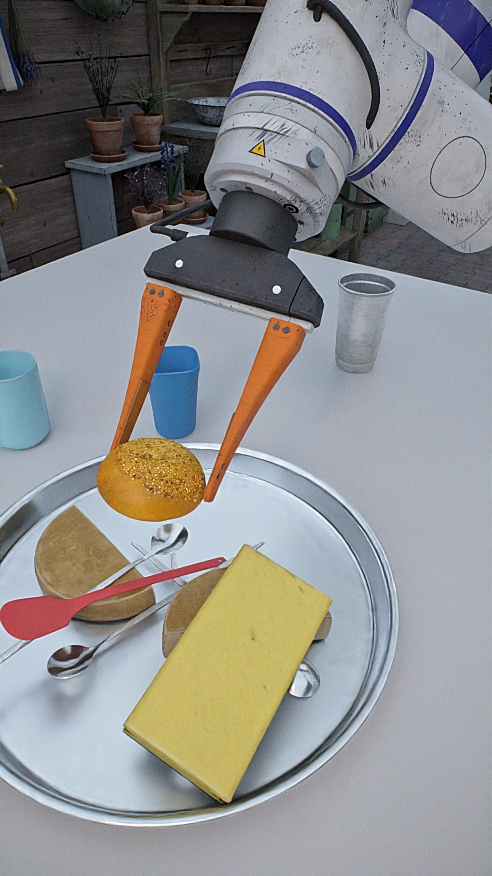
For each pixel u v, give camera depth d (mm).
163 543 520
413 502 610
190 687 370
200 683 372
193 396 656
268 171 364
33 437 653
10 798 377
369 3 371
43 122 1939
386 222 4282
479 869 350
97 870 346
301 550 552
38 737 407
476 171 425
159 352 420
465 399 773
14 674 445
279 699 377
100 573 489
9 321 937
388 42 380
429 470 653
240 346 882
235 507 598
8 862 349
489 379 817
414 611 499
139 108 2289
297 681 435
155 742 349
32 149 1938
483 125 416
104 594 452
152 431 703
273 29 374
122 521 579
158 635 475
